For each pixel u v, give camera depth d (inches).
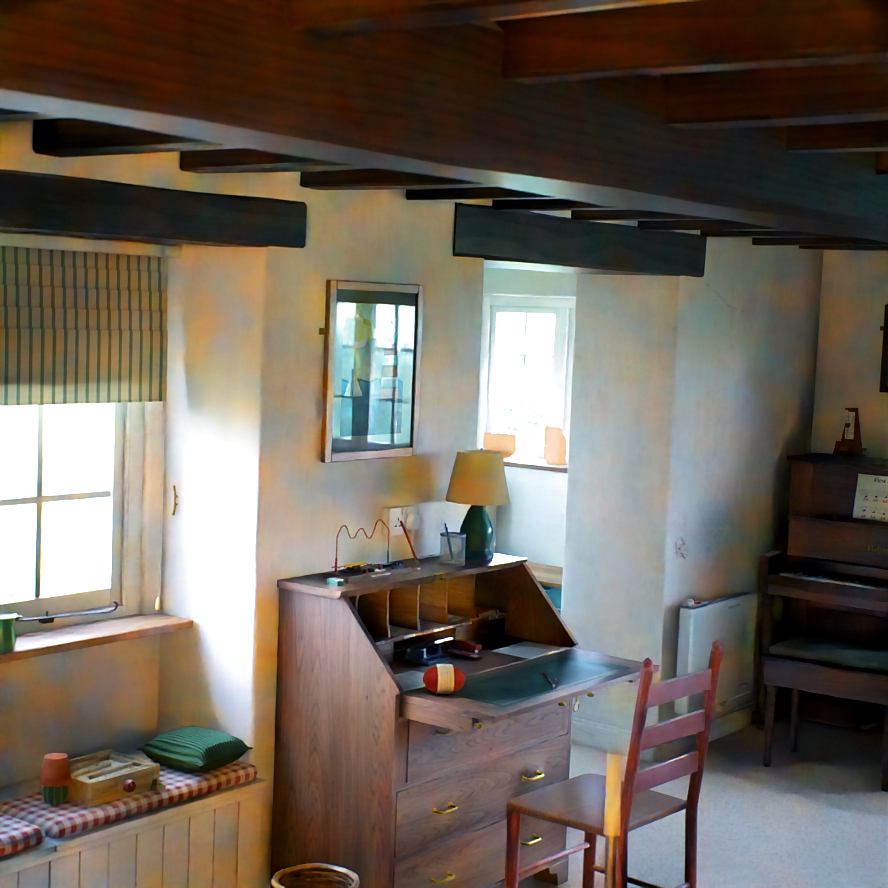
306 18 75.34
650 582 250.69
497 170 92.05
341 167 149.53
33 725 171.44
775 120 100.95
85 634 170.88
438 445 199.09
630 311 250.65
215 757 169.81
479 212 201.28
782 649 248.90
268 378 173.46
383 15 72.69
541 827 191.74
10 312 161.79
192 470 180.31
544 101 93.87
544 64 88.30
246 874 174.65
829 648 249.61
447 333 198.59
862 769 252.48
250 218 168.64
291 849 177.15
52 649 165.17
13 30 63.68
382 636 182.90
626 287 250.90
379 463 190.04
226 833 171.54
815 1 78.35
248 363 173.97
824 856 210.44
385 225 187.14
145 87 69.39
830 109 97.76
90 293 170.03
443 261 196.67
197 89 71.70
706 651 254.04
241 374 174.72
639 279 249.36
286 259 174.13
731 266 257.93
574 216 218.40
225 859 171.77
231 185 166.51
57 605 174.36
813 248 275.88
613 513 254.35
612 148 100.21
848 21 77.34
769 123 102.40
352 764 170.87
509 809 171.35
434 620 192.59
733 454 264.29
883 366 278.67
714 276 253.58
